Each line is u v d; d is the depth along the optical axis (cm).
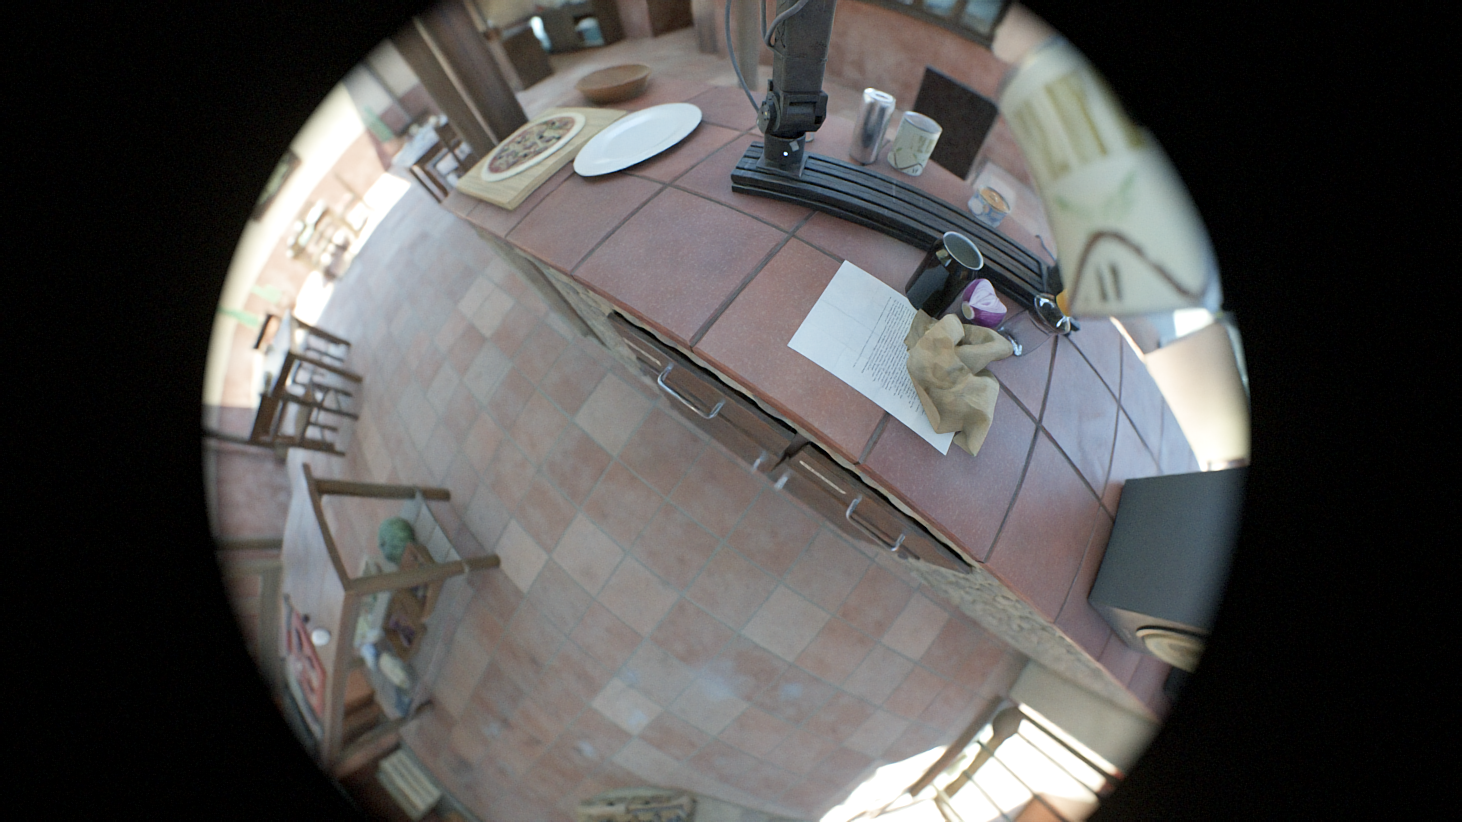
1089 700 54.8
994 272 35.2
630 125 48.1
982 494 33.5
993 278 36.9
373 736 62.6
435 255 172.9
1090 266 6.2
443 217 183.5
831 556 123.8
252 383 139.0
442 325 157.3
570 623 123.5
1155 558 18.7
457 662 119.8
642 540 128.8
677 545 127.9
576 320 123.7
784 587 122.8
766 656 117.8
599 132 47.7
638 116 47.9
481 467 138.1
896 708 107.5
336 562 46.4
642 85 49.9
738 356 38.0
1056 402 34.6
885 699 109.4
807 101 25.5
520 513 133.2
